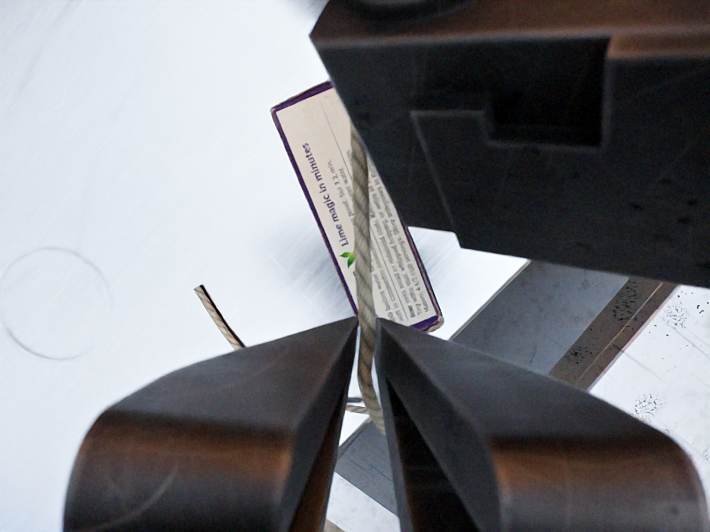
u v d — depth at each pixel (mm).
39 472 256
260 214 238
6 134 232
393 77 67
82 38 227
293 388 62
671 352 295
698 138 53
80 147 233
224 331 241
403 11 61
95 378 249
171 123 232
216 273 242
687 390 298
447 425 62
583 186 67
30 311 244
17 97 230
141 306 244
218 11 225
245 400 56
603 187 66
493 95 63
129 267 241
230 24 226
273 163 234
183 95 230
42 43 227
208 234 239
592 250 79
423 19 61
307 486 85
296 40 227
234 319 245
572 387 67
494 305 906
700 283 76
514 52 56
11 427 253
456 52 59
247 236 239
